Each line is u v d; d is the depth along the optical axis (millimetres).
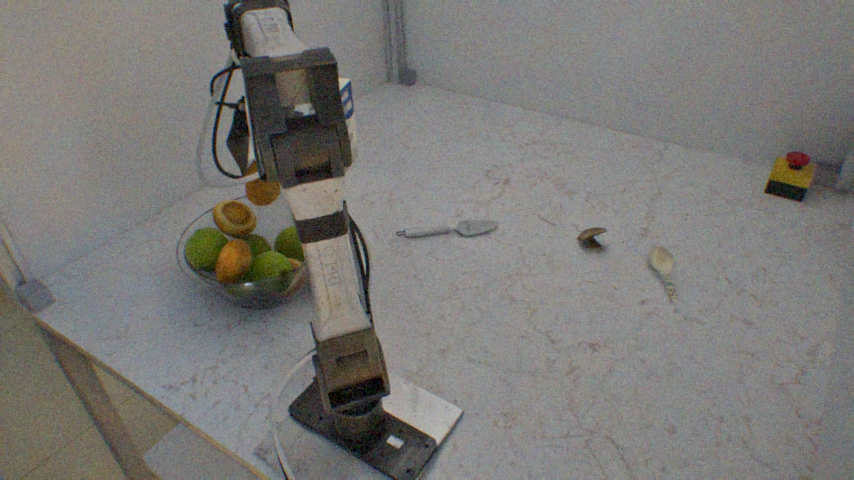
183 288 1012
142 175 1141
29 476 1583
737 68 1225
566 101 1476
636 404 801
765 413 786
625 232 1110
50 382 1834
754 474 718
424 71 1671
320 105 596
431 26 1581
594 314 939
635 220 1140
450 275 1023
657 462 733
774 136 1254
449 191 1238
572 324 923
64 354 1073
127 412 1737
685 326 914
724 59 1229
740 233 1099
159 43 1084
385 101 1607
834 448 672
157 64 1094
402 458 722
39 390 1810
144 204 1165
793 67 1170
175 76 1133
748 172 1270
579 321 928
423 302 970
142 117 1102
